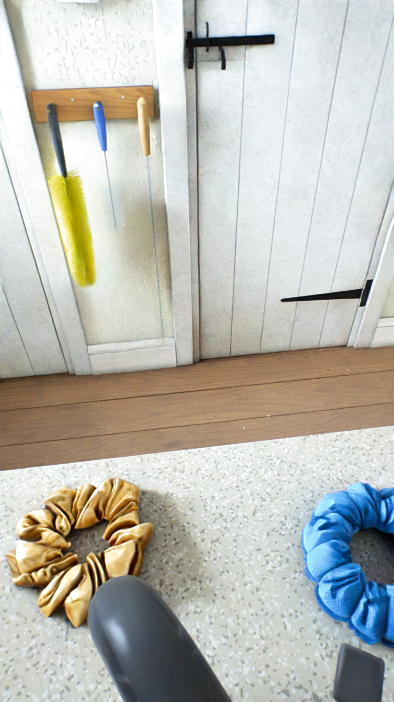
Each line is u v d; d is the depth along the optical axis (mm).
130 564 332
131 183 1269
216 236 1420
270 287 1583
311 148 1272
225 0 1019
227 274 1522
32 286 1453
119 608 136
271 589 329
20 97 1080
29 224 1310
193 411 1599
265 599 324
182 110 1146
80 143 1180
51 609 310
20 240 1342
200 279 1521
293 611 319
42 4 980
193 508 375
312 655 299
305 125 1227
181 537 357
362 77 1165
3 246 1347
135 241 1392
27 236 1338
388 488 358
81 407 1614
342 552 319
